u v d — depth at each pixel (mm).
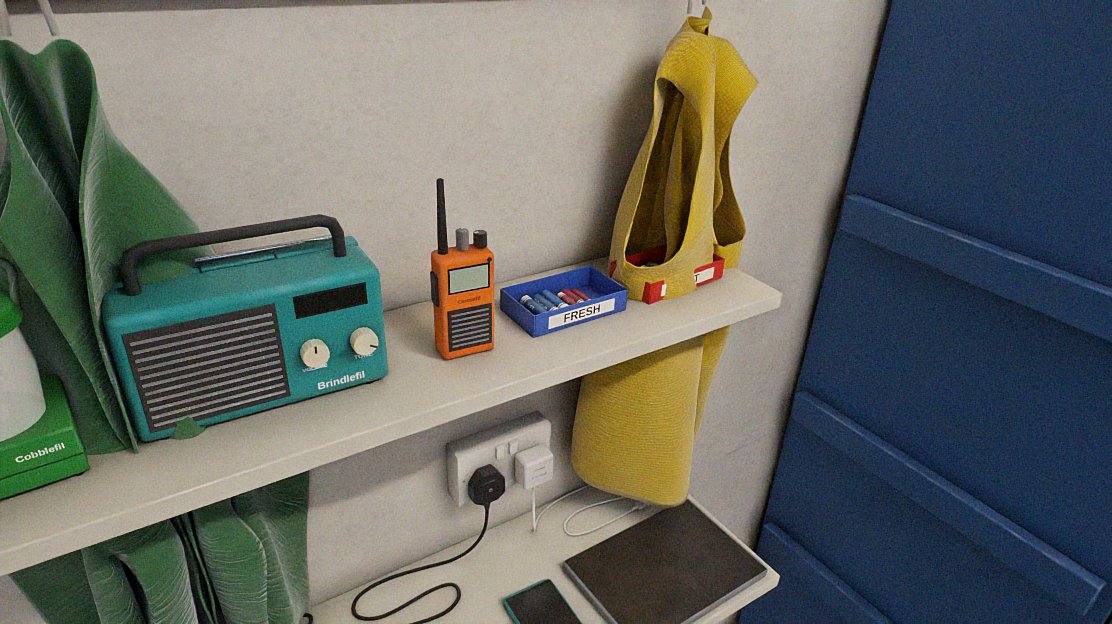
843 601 1420
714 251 979
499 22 761
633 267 854
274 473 611
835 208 1251
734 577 1031
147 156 633
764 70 1009
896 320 1199
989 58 982
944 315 1126
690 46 800
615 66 867
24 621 758
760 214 1144
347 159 734
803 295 1315
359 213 767
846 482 1373
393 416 666
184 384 603
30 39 555
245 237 615
